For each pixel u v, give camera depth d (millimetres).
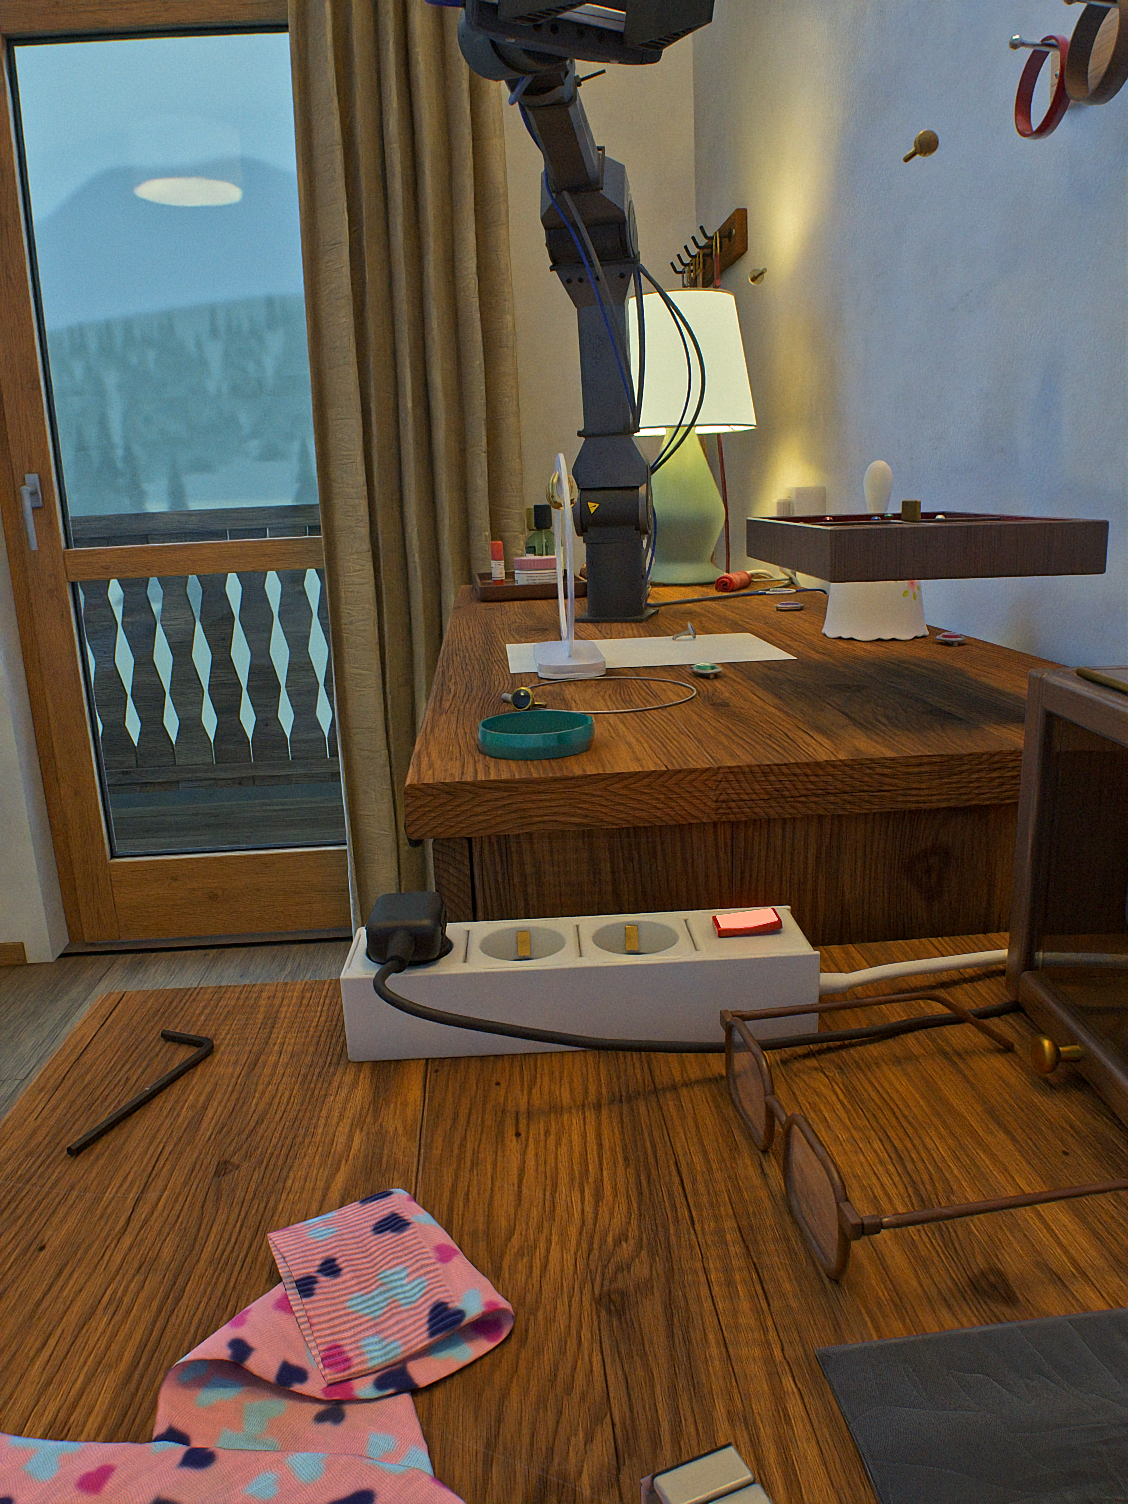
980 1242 338
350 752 2175
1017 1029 470
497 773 554
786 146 1490
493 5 587
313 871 2482
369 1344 298
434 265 1935
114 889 2458
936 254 1030
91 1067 469
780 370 1599
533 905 570
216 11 2037
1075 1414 264
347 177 1964
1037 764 454
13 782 2304
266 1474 259
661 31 589
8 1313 321
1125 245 724
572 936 489
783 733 617
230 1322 302
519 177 2085
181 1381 288
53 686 2336
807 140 1396
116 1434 277
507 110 2053
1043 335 843
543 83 776
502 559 1586
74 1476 261
